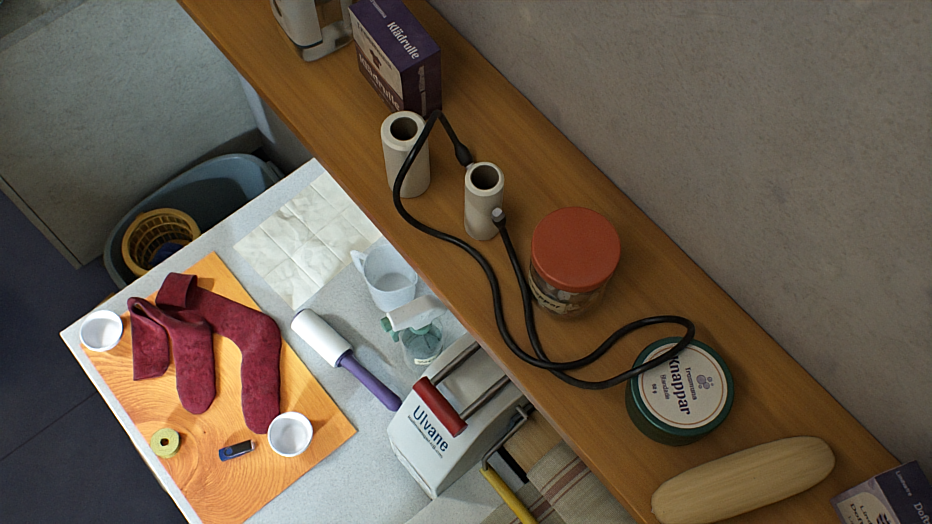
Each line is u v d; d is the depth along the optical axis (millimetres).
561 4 836
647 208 941
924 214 626
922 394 753
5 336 2392
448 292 916
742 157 755
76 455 2264
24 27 1684
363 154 981
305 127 996
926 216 625
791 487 797
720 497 792
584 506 1200
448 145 985
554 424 871
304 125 997
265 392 1479
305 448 1425
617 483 837
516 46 956
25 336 2392
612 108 875
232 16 1058
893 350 749
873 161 634
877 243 683
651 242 936
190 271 1581
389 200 958
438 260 930
